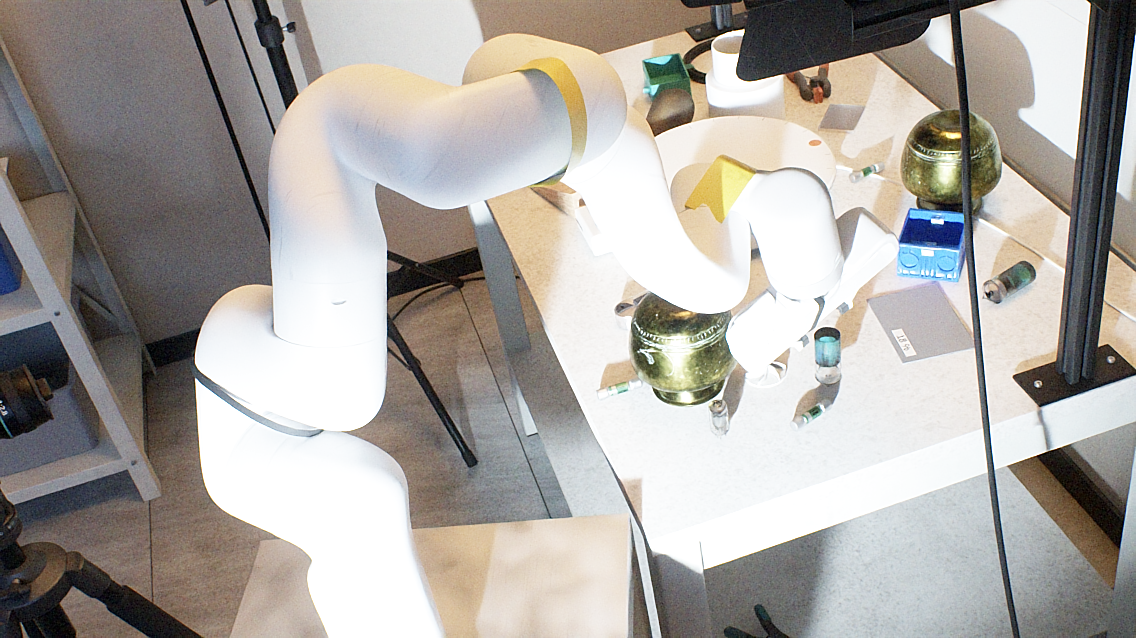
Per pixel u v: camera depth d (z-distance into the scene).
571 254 1.741
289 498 0.980
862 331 1.520
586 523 1.319
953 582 1.865
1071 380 1.384
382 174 0.894
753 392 1.464
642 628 1.376
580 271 1.706
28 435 2.500
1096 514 2.177
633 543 1.330
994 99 1.950
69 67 2.536
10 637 1.399
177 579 2.415
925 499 2.000
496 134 0.880
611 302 1.641
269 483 0.992
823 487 1.341
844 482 1.346
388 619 1.050
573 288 1.678
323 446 0.994
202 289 2.897
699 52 2.148
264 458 1.002
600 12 2.804
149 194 2.733
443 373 2.787
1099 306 1.331
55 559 1.440
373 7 2.648
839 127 1.886
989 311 1.514
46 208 2.602
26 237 2.216
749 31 1.125
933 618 1.821
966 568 1.882
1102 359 1.411
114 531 2.546
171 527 2.531
